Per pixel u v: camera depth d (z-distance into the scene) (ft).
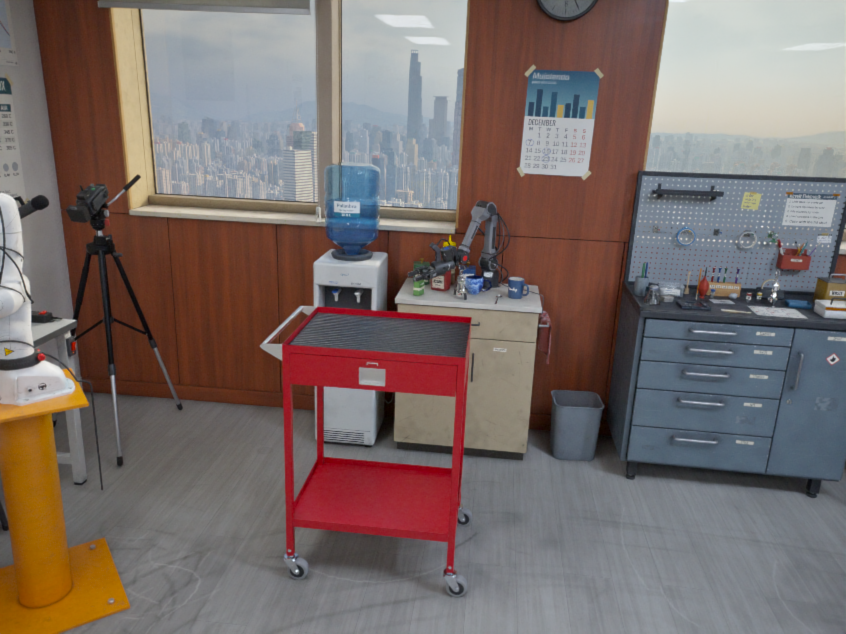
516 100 10.864
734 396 10.079
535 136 10.979
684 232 10.952
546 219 11.340
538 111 10.863
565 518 9.758
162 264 12.406
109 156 11.945
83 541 8.924
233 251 12.168
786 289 11.027
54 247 12.253
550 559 8.866
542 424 12.360
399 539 9.147
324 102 11.520
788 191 10.604
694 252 11.031
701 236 10.947
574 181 11.112
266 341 7.564
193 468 10.716
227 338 12.672
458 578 8.064
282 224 11.917
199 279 12.401
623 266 11.407
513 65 10.723
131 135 12.046
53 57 11.572
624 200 11.103
